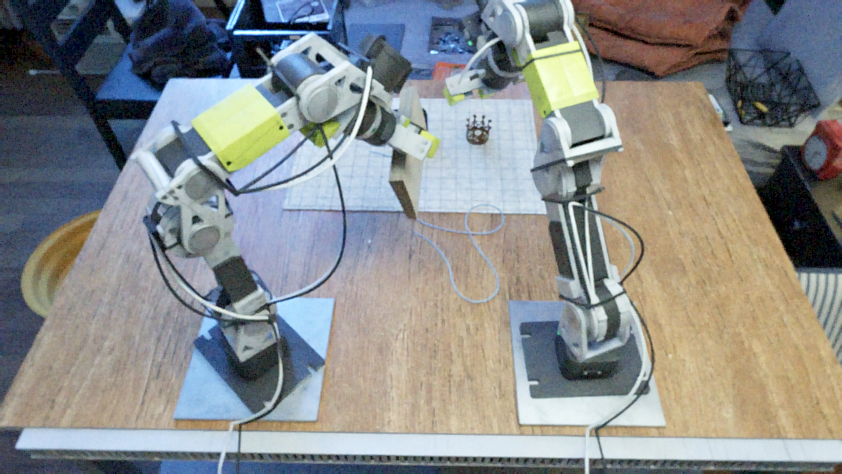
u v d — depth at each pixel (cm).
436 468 132.8
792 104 153.2
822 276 122.9
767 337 92.0
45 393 86.6
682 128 125.4
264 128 59.0
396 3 208.0
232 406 84.2
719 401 85.1
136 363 89.7
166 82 190.1
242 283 72.1
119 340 92.4
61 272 182.1
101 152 238.9
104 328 93.8
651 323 93.8
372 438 82.2
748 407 84.5
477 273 100.5
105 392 86.6
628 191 113.2
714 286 98.4
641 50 173.7
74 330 93.6
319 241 105.4
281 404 84.4
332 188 113.9
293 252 103.8
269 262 102.4
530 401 84.4
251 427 83.0
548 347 89.1
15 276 197.9
